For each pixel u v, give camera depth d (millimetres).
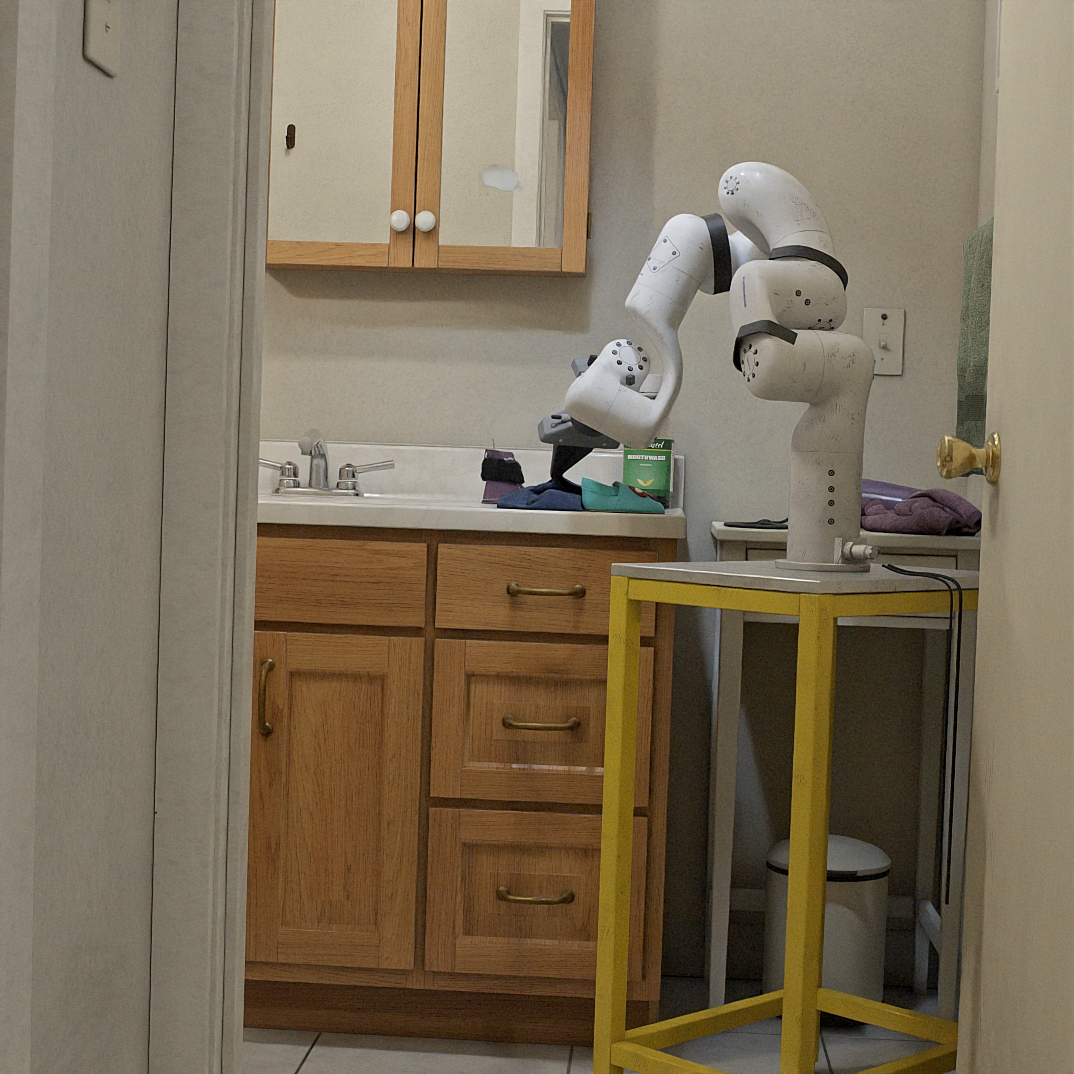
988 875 2266
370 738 2883
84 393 1288
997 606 2273
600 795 2858
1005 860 2185
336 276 3411
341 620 2874
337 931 2890
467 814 2871
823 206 3352
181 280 1494
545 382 3393
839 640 3375
